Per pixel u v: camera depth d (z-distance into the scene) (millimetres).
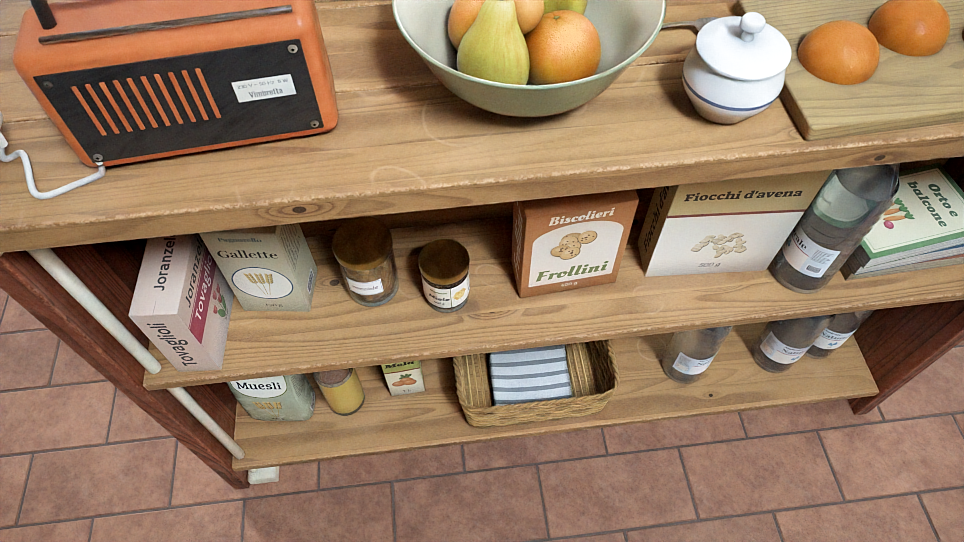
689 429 1453
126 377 924
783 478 1395
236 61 568
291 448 1318
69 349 1571
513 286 1041
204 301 920
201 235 860
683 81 655
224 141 636
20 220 617
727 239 972
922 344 1229
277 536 1346
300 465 1421
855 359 1404
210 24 551
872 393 1367
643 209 1116
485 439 1328
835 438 1439
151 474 1415
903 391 1493
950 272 1045
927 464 1407
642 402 1360
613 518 1357
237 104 604
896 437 1438
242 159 653
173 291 850
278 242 868
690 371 1323
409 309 1021
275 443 1324
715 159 648
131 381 936
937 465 1405
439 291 961
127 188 636
